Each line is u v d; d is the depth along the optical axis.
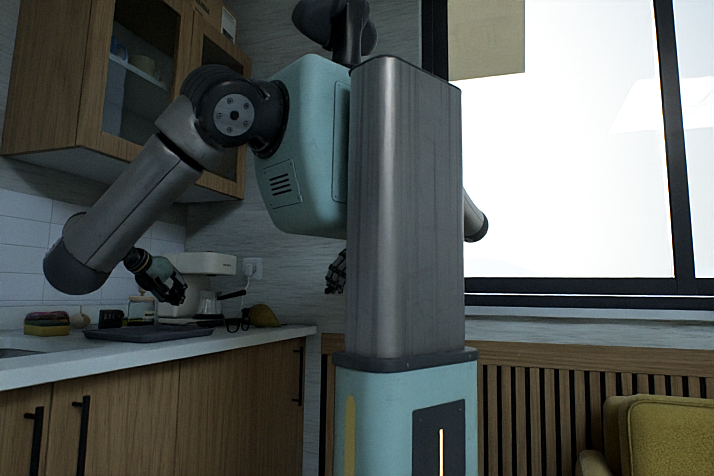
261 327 1.497
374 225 0.638
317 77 0.721
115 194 0.693
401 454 0.586
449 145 0.739
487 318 1.476
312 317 1.673
